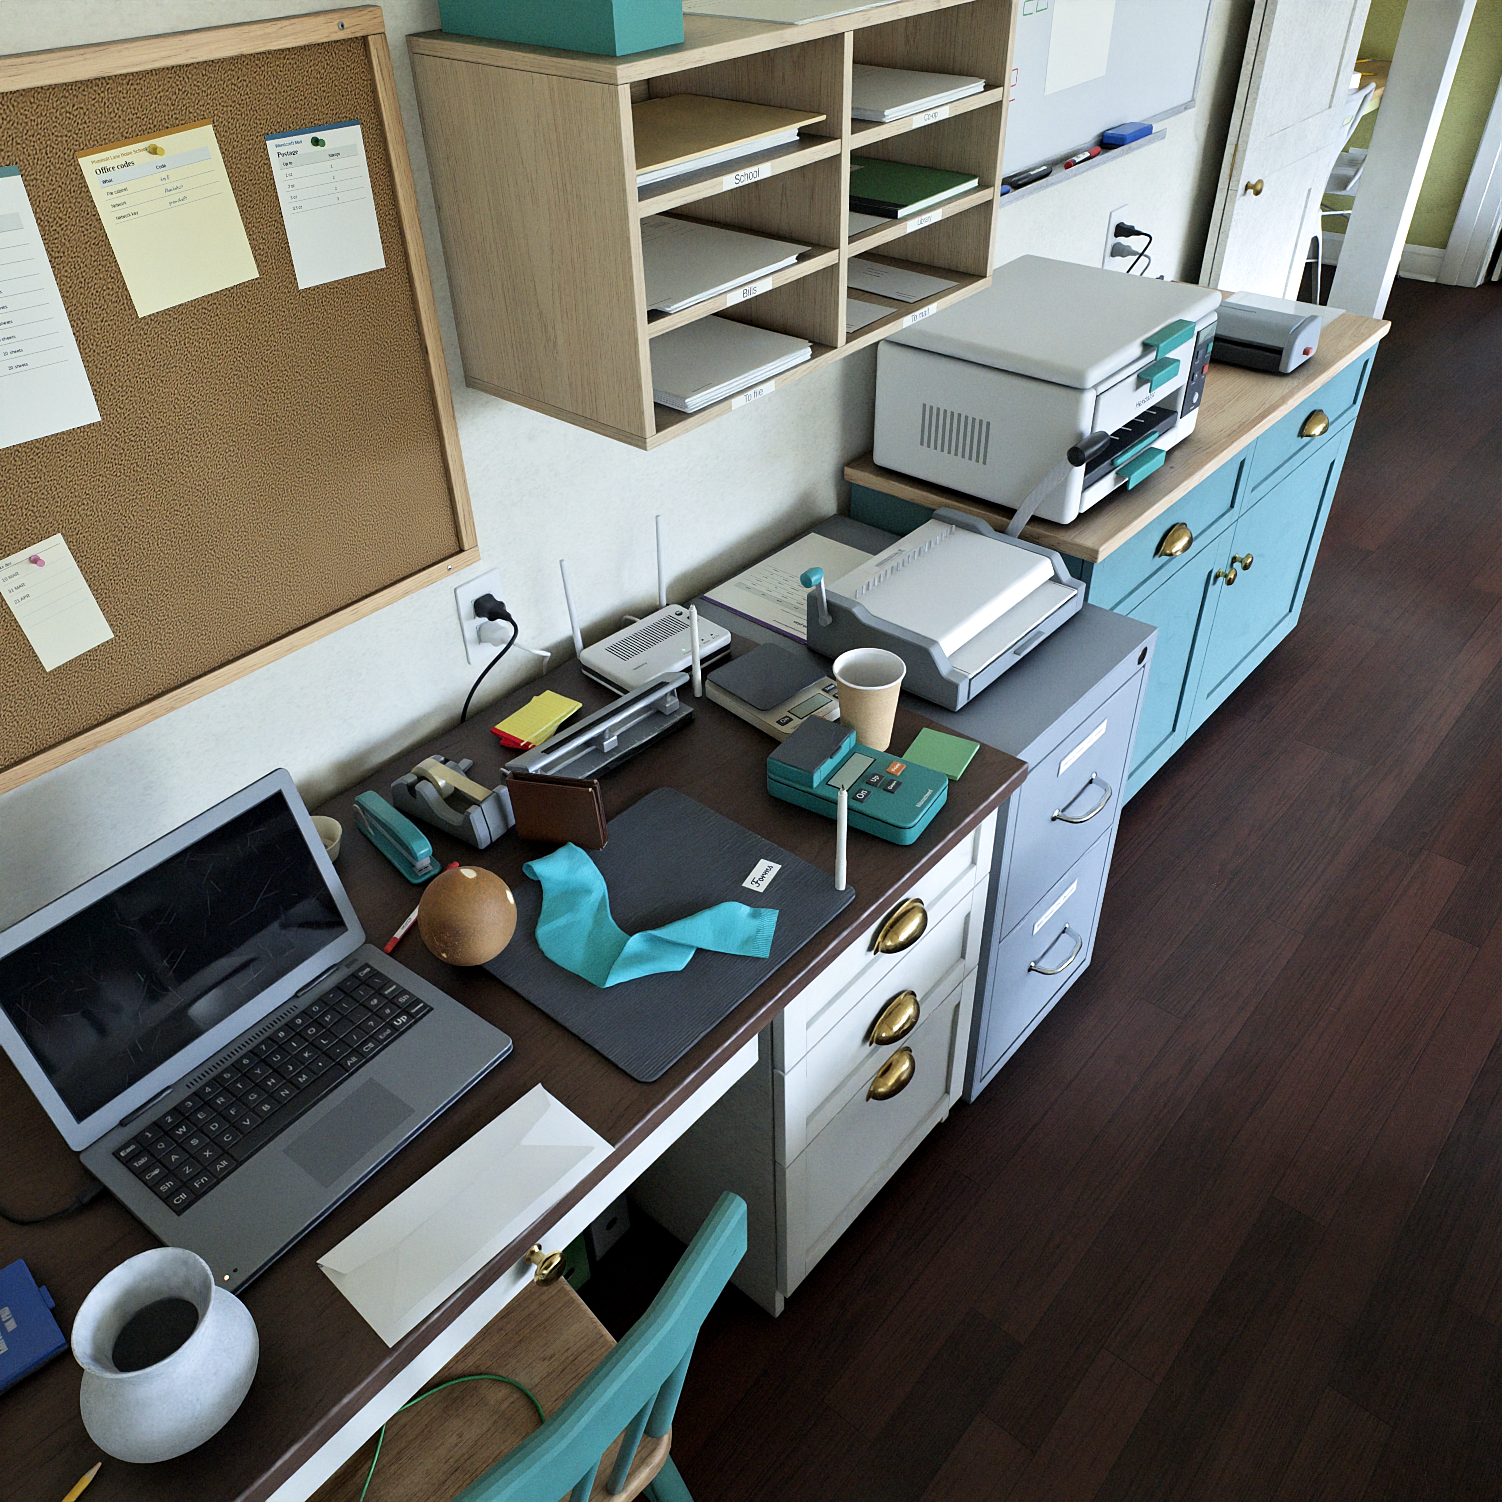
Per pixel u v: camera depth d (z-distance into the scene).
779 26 1.265
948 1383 1.703
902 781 1.496
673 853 1.449
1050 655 1.799
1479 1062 2.102
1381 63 4.920
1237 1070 2.097
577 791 1.409
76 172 1.085
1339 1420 1.658
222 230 1.195
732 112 1.390
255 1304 1.035
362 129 1.263
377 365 1.377
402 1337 1.009
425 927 1.265
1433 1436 1.641
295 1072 1.202
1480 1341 1.736
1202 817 2.603
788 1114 1.482
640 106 1.427
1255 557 2.580
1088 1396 1.686
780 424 1.985
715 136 1.301
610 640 1.759
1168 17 2.403
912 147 1.698
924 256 1.765
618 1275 1.835
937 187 1.610
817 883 1.403
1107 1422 1.660
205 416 1.251
